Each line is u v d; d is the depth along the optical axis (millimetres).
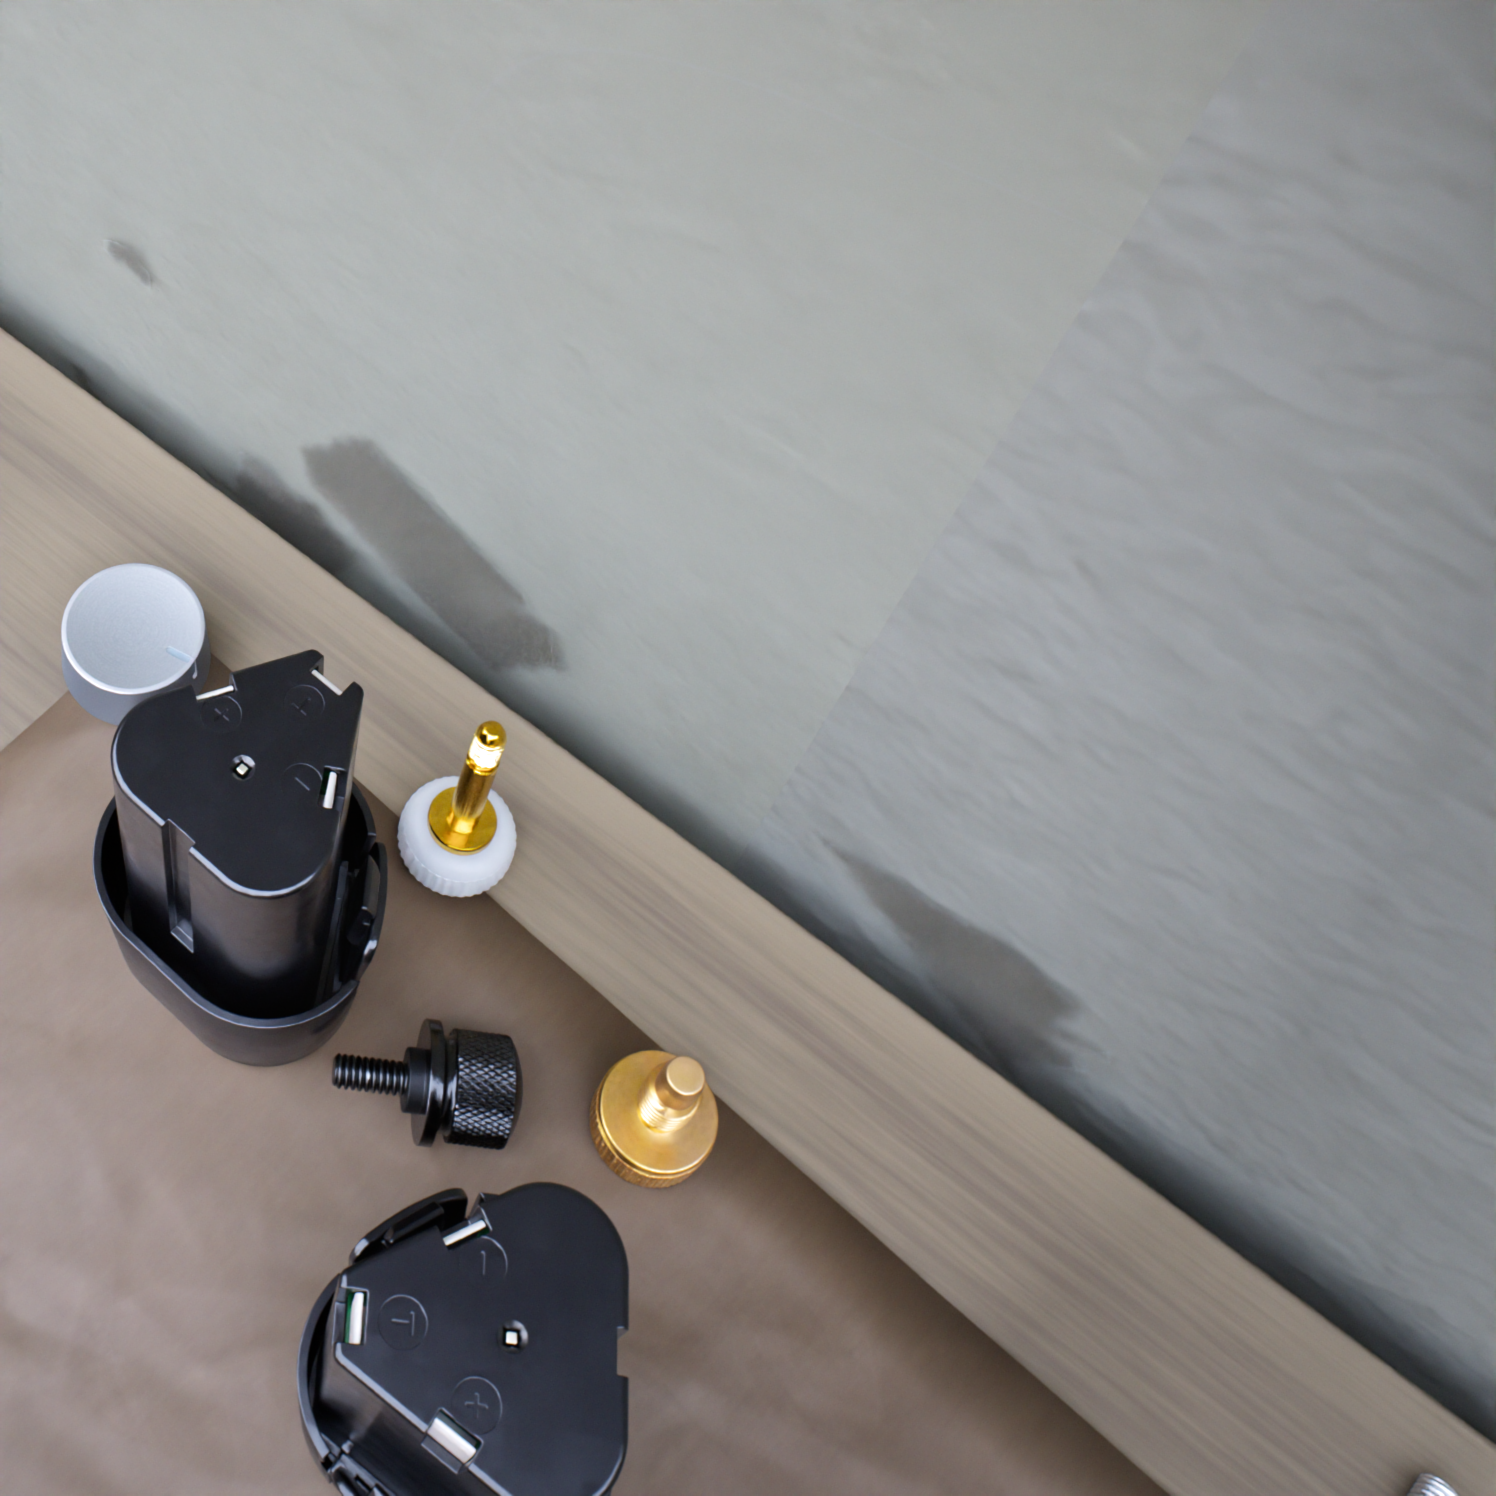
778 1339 337
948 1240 348
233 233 382
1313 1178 338
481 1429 253
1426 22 189
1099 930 333
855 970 376
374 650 415
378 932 336
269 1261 344
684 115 271
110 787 396
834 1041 368
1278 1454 329
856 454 294
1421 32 190
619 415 331
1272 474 240
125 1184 352
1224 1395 334
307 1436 308
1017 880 341
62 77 388
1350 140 203
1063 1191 353
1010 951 358
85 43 373
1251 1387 335
